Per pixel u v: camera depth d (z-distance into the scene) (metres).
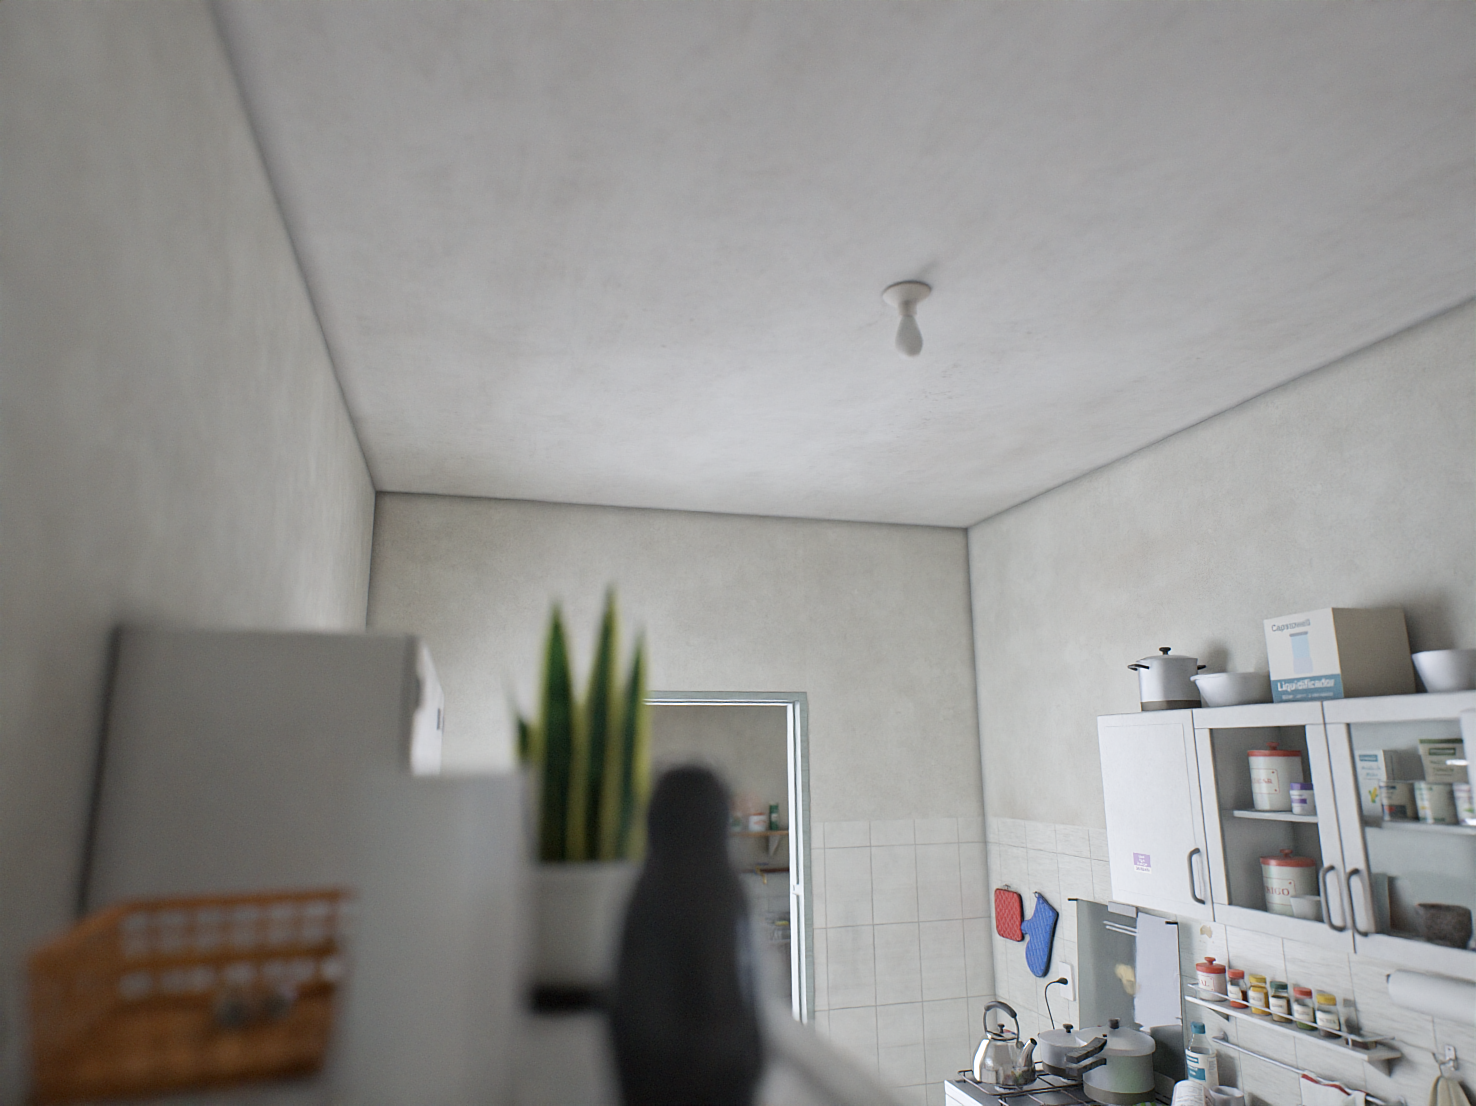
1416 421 2.218
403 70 1.368
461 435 2.928
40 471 0.821
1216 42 1.331
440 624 3.498
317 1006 0.783
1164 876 2.536
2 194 0.734
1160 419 2.854
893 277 1.981
